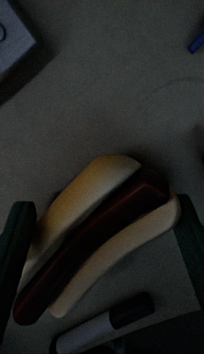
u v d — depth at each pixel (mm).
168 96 124
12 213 128
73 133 136
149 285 221
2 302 102
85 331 240
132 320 220
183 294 227
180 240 126
